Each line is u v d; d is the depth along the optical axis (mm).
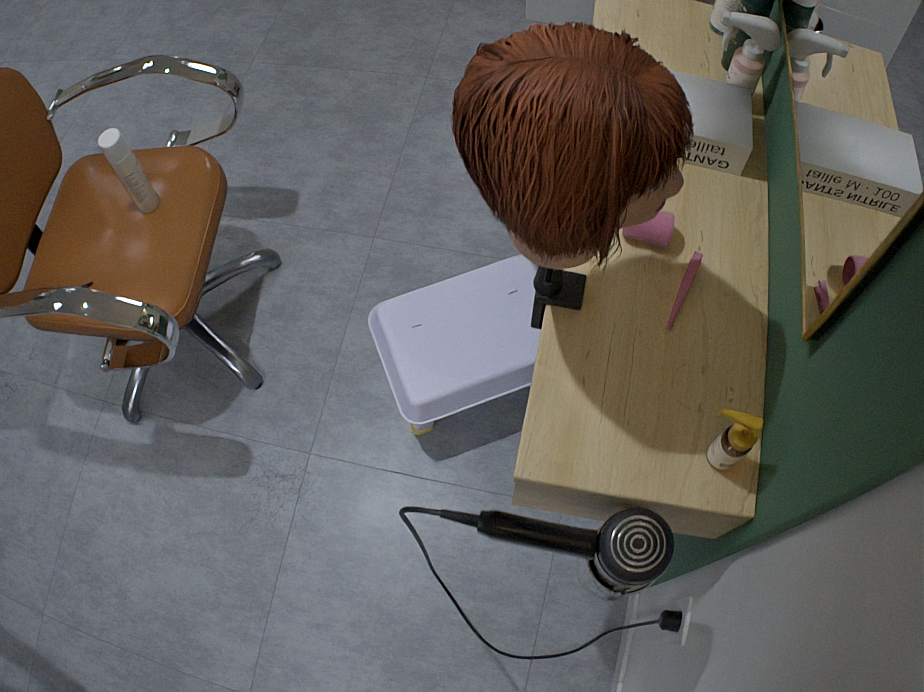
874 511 544
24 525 1638
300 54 2234
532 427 871
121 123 2158
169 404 1766
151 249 1412
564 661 1502
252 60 2235
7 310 1150
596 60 569
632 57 580
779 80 986
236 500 1666
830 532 627
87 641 1521
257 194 2010
